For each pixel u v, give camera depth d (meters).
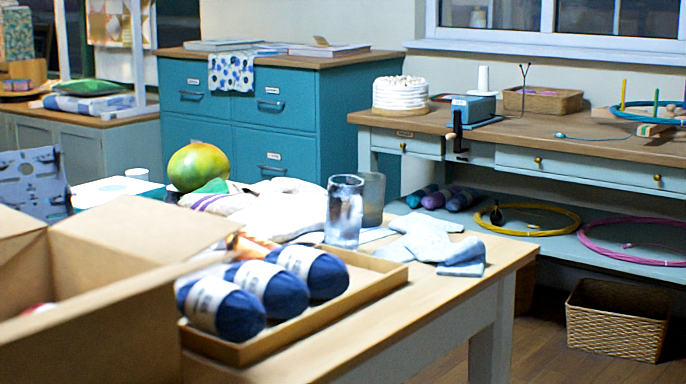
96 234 1.128
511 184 3.508
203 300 1.163
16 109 4.529
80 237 1.127
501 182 3.535
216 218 1.134
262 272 1.236
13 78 5.019
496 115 2.903
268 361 1.123
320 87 3.288
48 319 0.764
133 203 1.218
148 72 4.514
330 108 3.358
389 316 1.266
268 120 3.484
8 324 0.823
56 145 1.366
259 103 3.495
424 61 3.644
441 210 3.235
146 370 0.999
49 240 1.170
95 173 4.183
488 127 2.846
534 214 3.157
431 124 2.905
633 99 3.114
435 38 3.684
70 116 4.294
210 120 3.701
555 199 3.398
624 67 3.110
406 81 3.056
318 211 1.638
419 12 3.652
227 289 1.163
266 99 3.466
